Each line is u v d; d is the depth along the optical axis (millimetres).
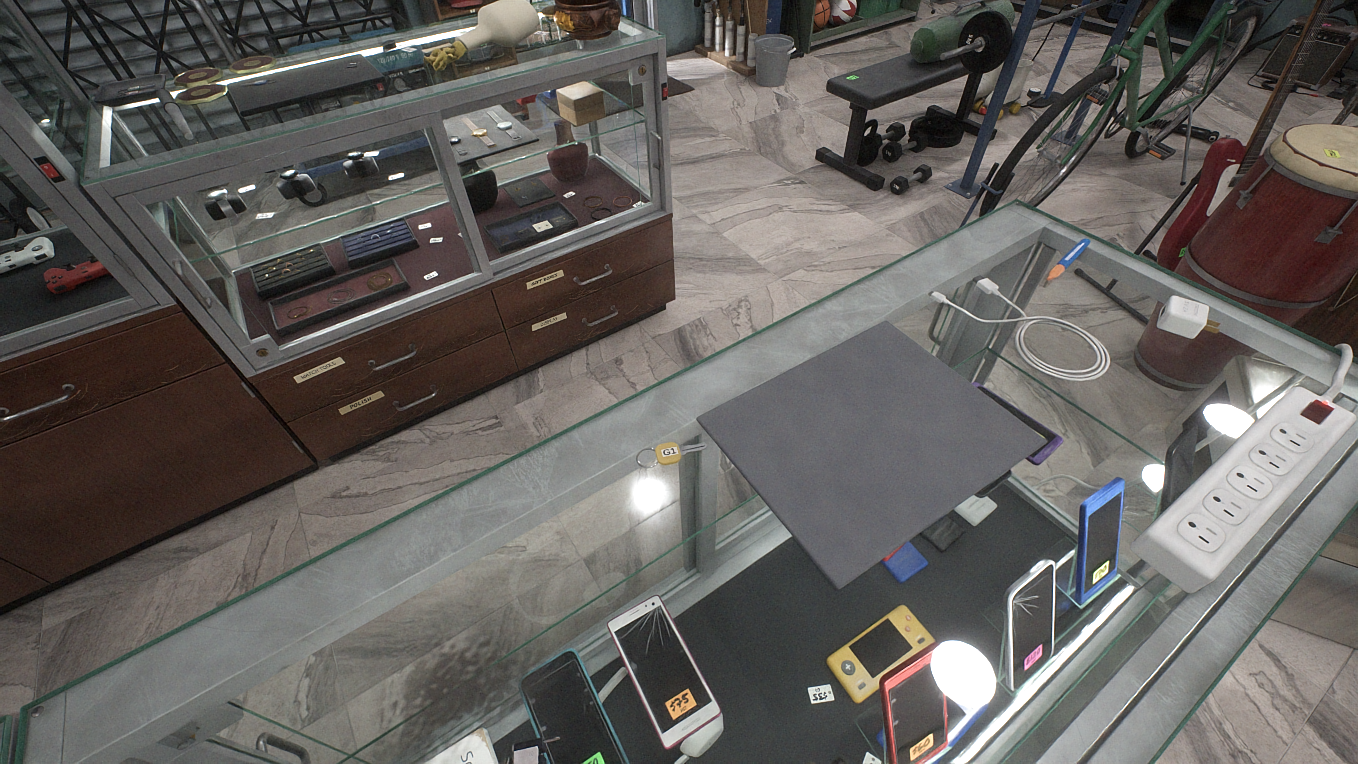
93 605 1471
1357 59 3478
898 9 4377
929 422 596
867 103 2451
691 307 2194
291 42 3006
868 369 649
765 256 2401
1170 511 490
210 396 1378
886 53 3949
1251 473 509
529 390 1929
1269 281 1479
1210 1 3884
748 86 3632
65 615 1456
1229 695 1255
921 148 2937
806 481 552
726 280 2300
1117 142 2981
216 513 1633
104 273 1273
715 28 3871
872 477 553
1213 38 2336
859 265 2340
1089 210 2560
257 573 1517
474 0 2933
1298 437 533
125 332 1201
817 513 529
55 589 1501
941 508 528
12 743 434
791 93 3537
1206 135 2942
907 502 534
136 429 1329
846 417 604
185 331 1263
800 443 583
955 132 2995
